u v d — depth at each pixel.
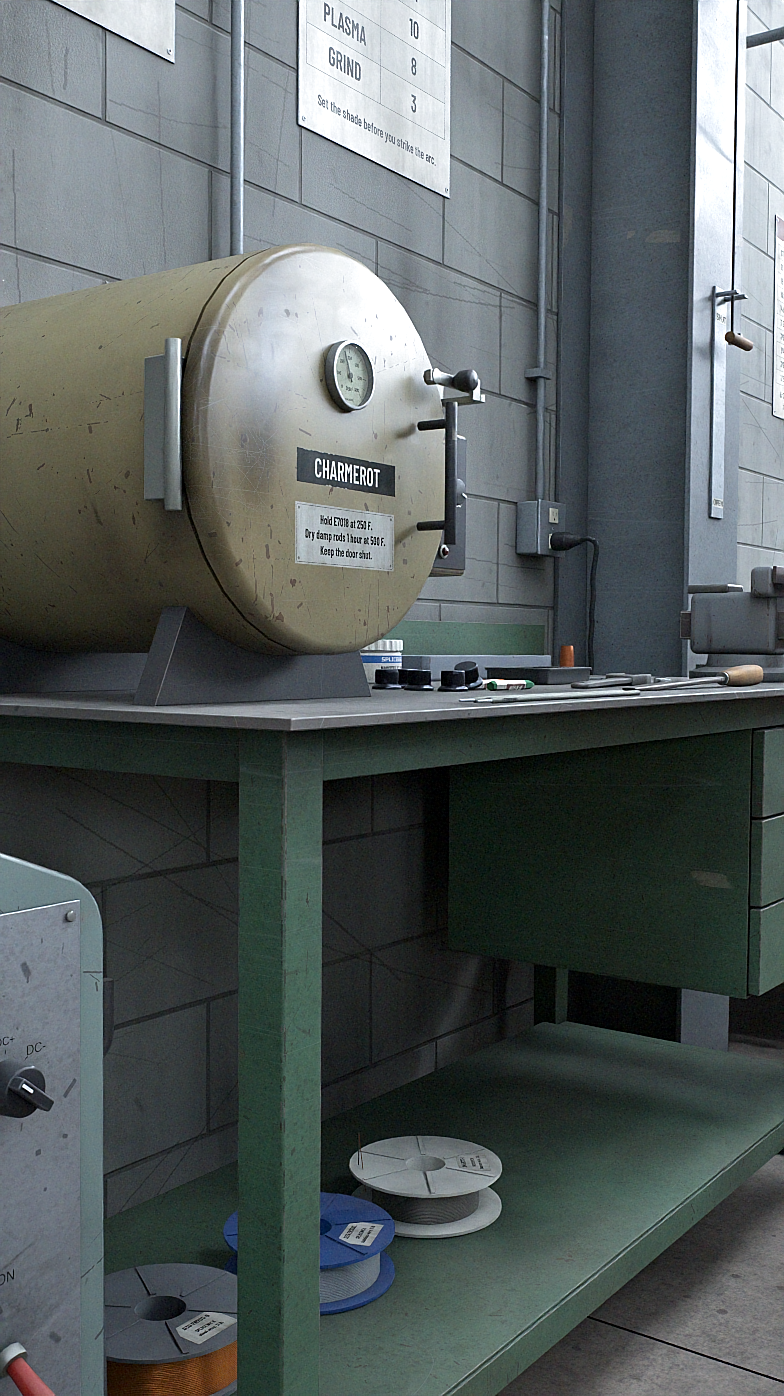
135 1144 1.884
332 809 2.225
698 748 1.984
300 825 1.075
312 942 1.092
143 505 1.156
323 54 2.142
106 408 1.167
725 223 2.728
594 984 2.913
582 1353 1.778
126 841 1.853
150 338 1.158
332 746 1.141
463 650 2.471
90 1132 0.957
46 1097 0.879
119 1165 1.861
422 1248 1.638
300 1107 1.086
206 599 1.187
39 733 1.261
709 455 2.697
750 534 3.703
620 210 2.826
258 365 1.154
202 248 1.939
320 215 2.154
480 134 2.530
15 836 1.699
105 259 1.791
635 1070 2.335
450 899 2.250
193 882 1.963
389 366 1.307
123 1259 1.602
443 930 2.508
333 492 1.237
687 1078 2.293
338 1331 1.438
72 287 1.747
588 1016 2.924
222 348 1.120
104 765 1.210
